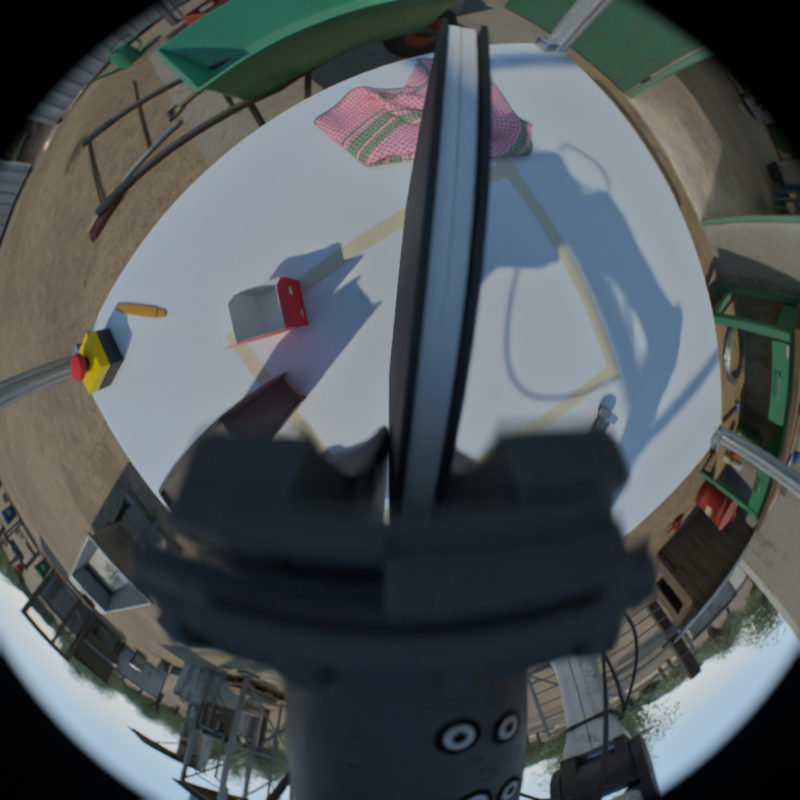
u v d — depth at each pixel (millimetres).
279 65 308
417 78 192
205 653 2015
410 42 484
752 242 471
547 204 262
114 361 274
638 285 292
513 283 294
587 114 202
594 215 263
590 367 327
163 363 303
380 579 50
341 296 294
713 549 1146
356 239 275
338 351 312
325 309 298
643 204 249
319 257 280
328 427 339
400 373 95
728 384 956
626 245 274
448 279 64
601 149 225
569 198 258
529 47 151
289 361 313
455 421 72
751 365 889
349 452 98
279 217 261
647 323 308
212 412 327
